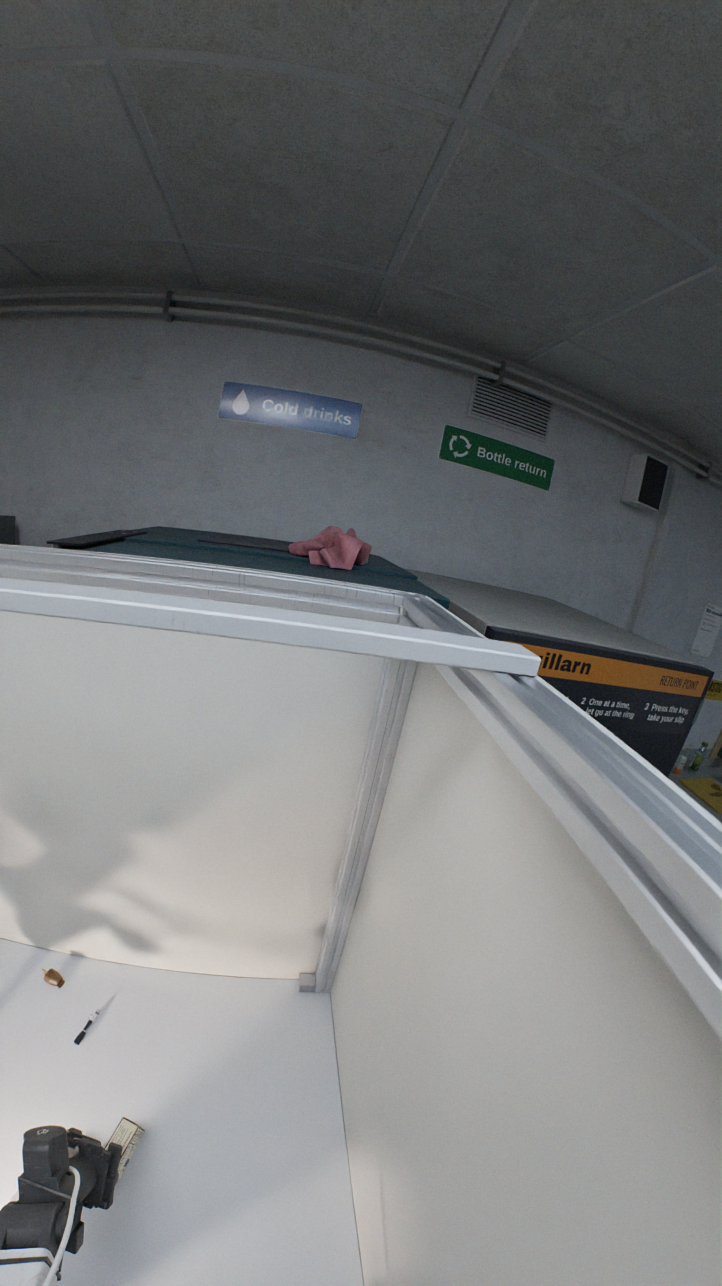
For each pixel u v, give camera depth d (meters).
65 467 1.233
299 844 0.736
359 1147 0.484
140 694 0.593
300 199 0.646
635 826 0.150
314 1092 0.647
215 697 0.612
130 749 0.623
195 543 0.944
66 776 0.624
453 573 1.610
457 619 0.472
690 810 0.154
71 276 0.934
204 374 1.210
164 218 0.702
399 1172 0.335
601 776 0.177
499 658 0.295
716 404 1.078
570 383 1.372
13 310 0.930
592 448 1.497
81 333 1.068
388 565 1.179
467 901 0.352
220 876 0.744
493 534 1.576
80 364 1.110
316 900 0.800
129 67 0.289
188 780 0.657
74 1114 0.479
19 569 0.463
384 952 0.552
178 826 0.688
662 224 0.484
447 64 0.293
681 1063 0.119
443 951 0.377
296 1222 0.405
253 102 0.383
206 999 0.803
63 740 0.600
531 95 0.315
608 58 0.226
